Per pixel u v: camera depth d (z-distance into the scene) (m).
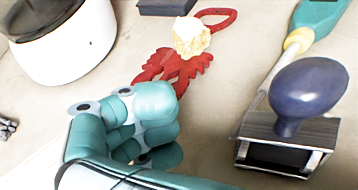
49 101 0.326
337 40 0.199
